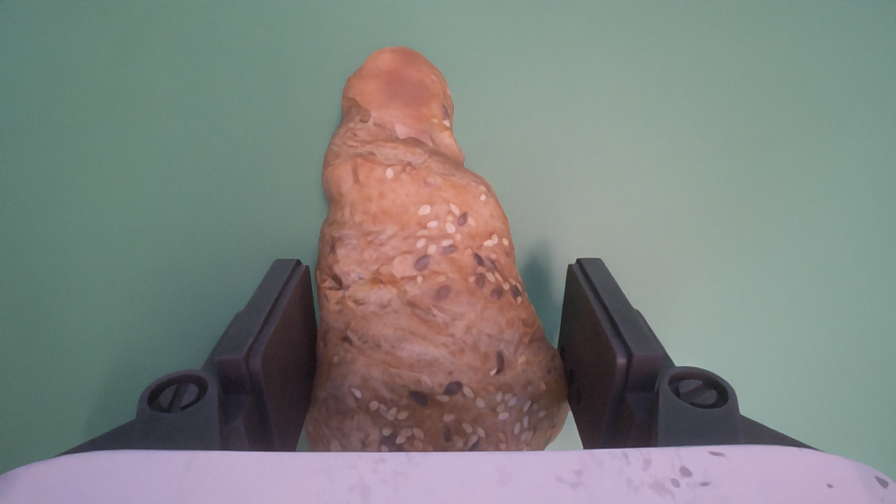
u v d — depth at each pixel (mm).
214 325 146
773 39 142
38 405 148
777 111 143
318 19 142
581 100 143
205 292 146
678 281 146
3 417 148
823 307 146
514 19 142
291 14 142
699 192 145
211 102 143
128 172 144
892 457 149
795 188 145
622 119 144
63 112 143
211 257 145
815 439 148
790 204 145
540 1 142
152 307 146
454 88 143
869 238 145
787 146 144
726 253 145
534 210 145
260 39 142
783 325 147
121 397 147
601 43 143
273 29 142
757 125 144
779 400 148
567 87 143
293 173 144
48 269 146
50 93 143
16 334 146
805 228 145
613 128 144
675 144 144
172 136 144
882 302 146
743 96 143
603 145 144
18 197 144
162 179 144
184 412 73
